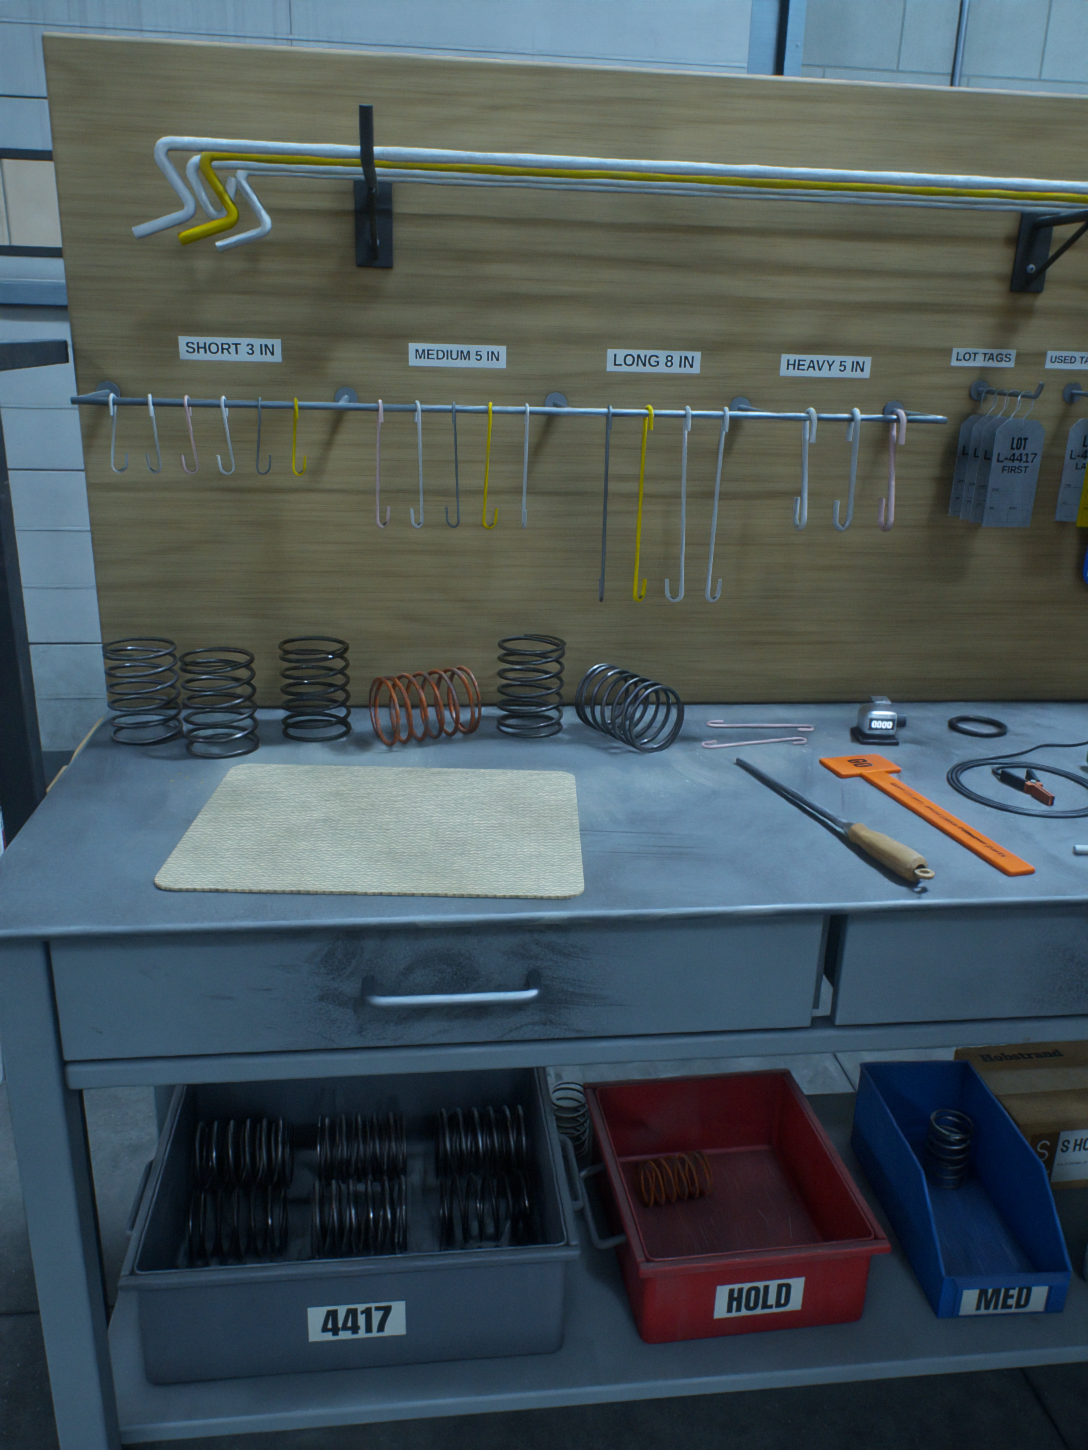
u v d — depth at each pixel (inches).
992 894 39.48
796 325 53.03
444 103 48.31
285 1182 54.96
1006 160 51.78
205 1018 38.20
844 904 38.57
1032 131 51.52
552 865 40.24
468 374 51.97
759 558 56.45
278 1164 53.93
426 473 53.17
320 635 55.04
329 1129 54.85
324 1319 47.20
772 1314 50.43
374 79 47.71
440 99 48.24
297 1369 47.91
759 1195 58.71
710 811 45.59
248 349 50.49
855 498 56.05
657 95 49.19
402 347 51.26
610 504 54.68
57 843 41.06
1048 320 54.36
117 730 52.02
